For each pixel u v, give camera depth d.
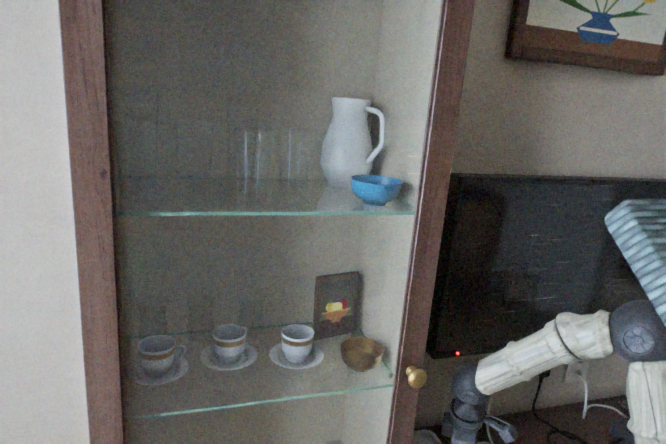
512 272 1.129
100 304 0.639
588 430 1.360
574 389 1.466
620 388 1.534
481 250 1.082
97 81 0.566
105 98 0.573
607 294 1.250
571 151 1.209
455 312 1.110
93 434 0.687
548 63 1.117
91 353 0.654
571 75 1.146
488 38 1.052
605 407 1.473
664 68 1.197
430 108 0.713
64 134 0.850
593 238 1.178
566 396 1.464
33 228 0.877
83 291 0.628
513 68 1.092
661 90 1.244
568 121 1.180
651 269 0.461
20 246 0.879
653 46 1.172
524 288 1.153
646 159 1.295
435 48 0.692
